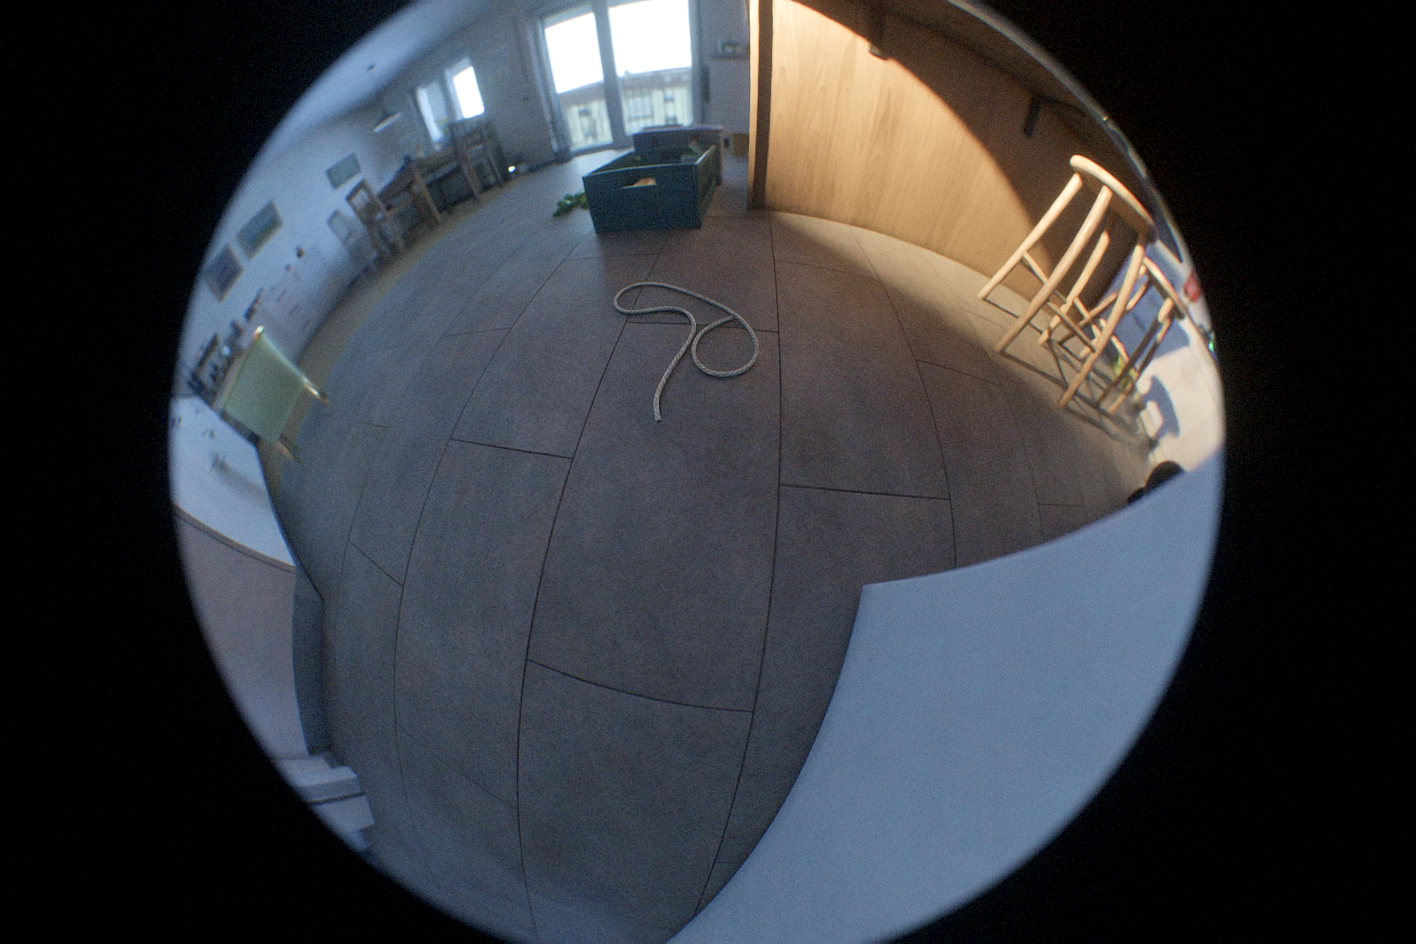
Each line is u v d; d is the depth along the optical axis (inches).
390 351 25.29
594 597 13.29
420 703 9.01
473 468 16.77
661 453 16.75
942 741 3.35
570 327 22.30
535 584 13.52
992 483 14.61
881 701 6.84
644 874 4.42
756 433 17.09
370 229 42.81
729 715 10.42
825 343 20.33
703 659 11.84
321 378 27.84
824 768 6.99
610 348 20.77
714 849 5.87
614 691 11.07
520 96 49.07
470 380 20.55
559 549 14.42
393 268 48.85
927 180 21.38
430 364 22.39
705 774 8.79
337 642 9.20
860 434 16.81
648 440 17.16
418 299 31.11
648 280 24.77
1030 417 16.92
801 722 9.92
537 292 25.71
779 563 13.79
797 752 9.09
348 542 13.80
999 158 12.08
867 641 9.89
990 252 25.48
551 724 9.92
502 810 6.04
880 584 10.95
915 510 14.42
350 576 12.43
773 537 14.40
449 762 7.18
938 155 17.33
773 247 27.47
